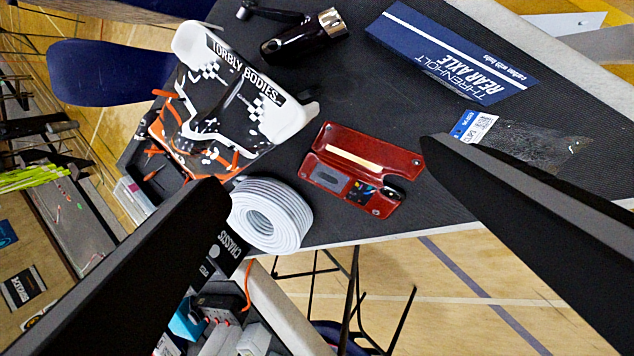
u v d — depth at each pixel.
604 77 0.138
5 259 8.083
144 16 0.833
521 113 0.160
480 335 0.975
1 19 3.602
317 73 0.233
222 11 0.274
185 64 0.174
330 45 0.217
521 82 0.133
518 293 0.849
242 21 0.263
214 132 0.187
